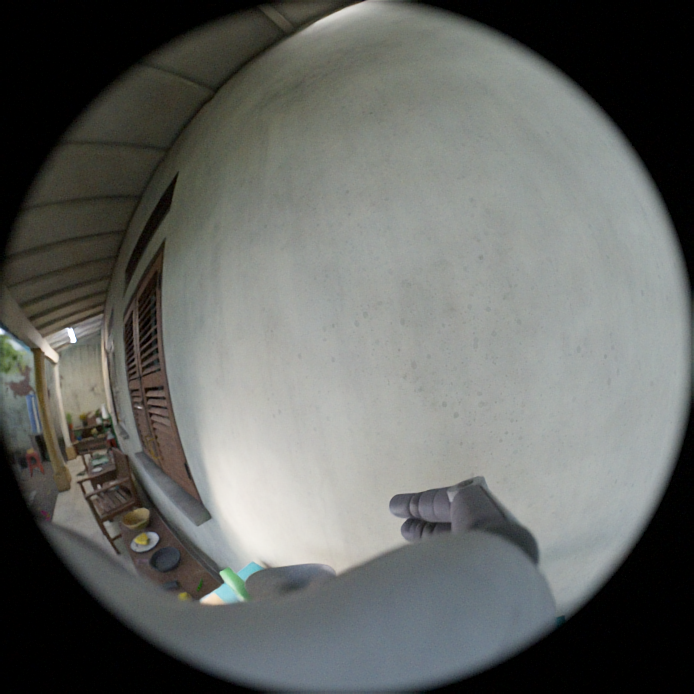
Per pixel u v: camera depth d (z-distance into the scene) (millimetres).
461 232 212
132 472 2198
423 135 213
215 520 576
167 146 831
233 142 426
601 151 84
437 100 189
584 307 149
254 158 375
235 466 442
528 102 120
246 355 386
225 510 514
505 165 171
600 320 138
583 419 150
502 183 178
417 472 251
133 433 1294
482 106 160
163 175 803
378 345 269
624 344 120
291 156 322
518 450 191
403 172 235
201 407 495
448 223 218
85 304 2063
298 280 321
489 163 180
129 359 1134
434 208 223
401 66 197
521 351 191
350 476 297
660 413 79
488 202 191
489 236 197
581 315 152
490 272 202
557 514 153
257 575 239
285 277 333
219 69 446
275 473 375
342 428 299
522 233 178
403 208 241
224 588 320
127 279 1161
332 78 268
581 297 150
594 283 139
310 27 283
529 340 186
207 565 853
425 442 246
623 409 119
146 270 778
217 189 445
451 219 216
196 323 482
